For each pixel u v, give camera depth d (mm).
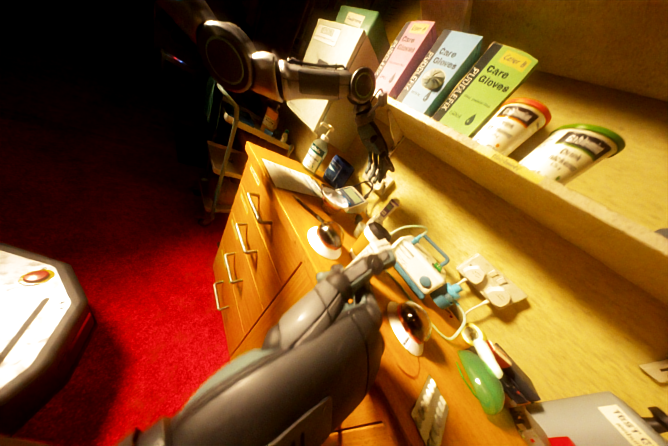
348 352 89
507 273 457
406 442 179
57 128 960
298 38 1105
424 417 205
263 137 896
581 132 279
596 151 271
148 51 2627
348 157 838
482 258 469
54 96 1097
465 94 406
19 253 438
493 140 343
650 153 328
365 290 137
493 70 374
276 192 389
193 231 1015
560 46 352
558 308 398
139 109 1538
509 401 336
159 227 913
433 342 340
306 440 75
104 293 628
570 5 298
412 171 629
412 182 629
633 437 270
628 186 343
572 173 290
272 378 74
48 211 694
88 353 522
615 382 348
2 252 423
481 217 495
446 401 248
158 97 1901
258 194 468
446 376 289
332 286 114
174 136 1568
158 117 1628
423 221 601
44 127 921
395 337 281
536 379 419
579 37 322
